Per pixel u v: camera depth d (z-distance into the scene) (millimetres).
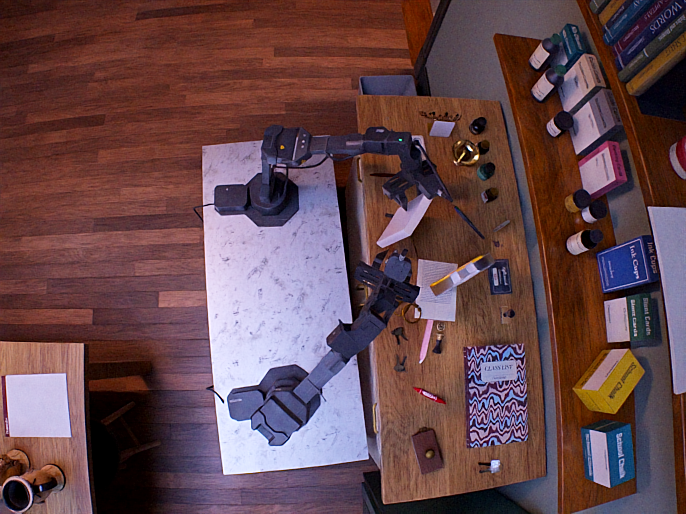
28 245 2037
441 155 1341
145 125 2245
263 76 2370
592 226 892
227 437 1275
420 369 1185
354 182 1735
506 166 1354
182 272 2081
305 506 1876
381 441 1131
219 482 1869
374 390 1393
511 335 1228
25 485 948
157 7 2446
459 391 1179
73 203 2111
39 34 2348
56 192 2116
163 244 2105
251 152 1496
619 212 874
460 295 1242
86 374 1246
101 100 2262
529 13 1158
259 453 1272
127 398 1918
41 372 1212
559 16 1005
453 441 1145
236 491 1866
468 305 1237
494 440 1134
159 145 2224
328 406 1324
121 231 2100
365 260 1509
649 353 775
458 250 1273
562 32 909
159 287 2055
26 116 2205
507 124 1410
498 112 1401
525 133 930
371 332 842
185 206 2158
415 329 1209
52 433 1167
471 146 1303
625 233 857
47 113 2219
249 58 2393
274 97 2343
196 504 1833
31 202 2091
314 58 2426
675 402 484
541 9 1087
